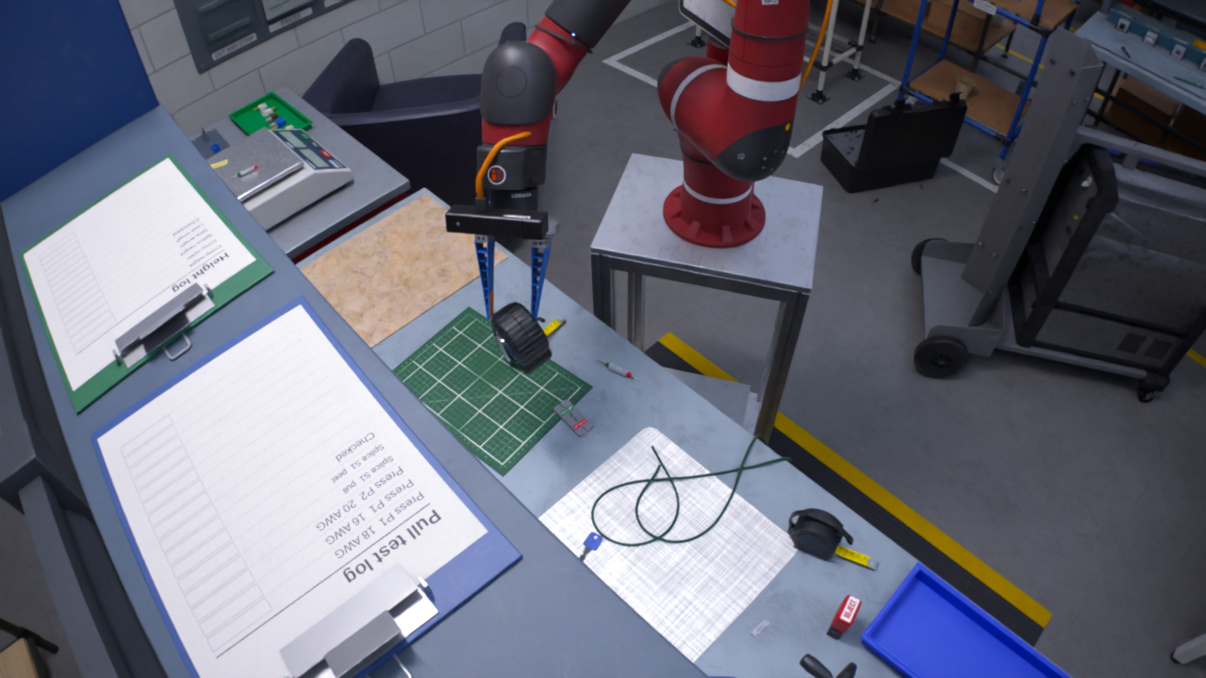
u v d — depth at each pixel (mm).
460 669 403
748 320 2513
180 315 586
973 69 3525
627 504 1076
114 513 461
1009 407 2250
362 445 502
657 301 2575
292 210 1508
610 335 1293
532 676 401
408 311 1333
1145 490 2009
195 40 2331
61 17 680
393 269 1407
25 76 683
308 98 2201
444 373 1238
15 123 701
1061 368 2351
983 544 1936
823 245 2761
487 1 3280
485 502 477
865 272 2665
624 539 1039
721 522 1054
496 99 837
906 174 2970
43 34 674
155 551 440
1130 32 2270
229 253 639
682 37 3897
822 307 2550
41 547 858
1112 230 1823
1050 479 2063
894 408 2261
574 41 943
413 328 1309
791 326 1427
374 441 504
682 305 2561
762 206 1466
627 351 1269
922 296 2431
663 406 1193
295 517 463
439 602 427
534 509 1073
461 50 3348
